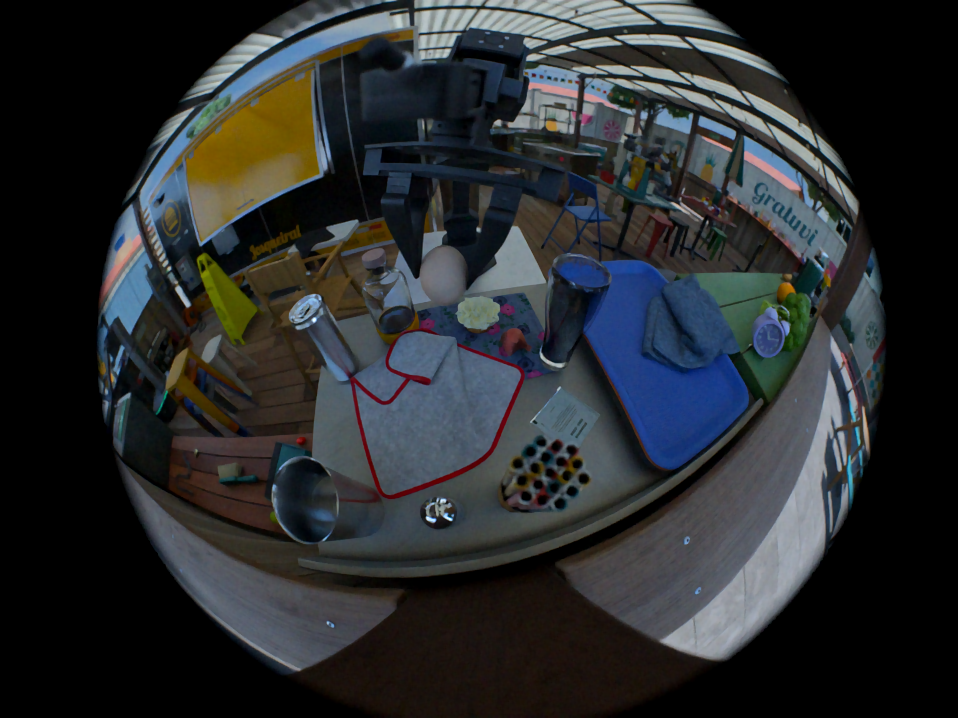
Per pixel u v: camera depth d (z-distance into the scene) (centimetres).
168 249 88.2
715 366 35.0
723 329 34.1
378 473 27.0
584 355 39.3
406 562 18.9
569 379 36.5
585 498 25.5
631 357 36.6
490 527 23.7
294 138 110.9
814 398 18.4
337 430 30.3
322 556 18.3
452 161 32.6
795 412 18.3
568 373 37.2
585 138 489.5
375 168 14.3
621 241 221.1
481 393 34.6
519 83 9.7
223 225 122.9
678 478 21.4
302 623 6.2
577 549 22.2
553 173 13.7
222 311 125.0
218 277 112.2
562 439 30.5
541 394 35.0
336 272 210.7
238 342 153.8
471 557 18.9
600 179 185.3
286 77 58.5
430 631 6.8
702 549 11.8
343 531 15.0
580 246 237.0
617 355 36.9
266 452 62.9
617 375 32.2
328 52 59.3
